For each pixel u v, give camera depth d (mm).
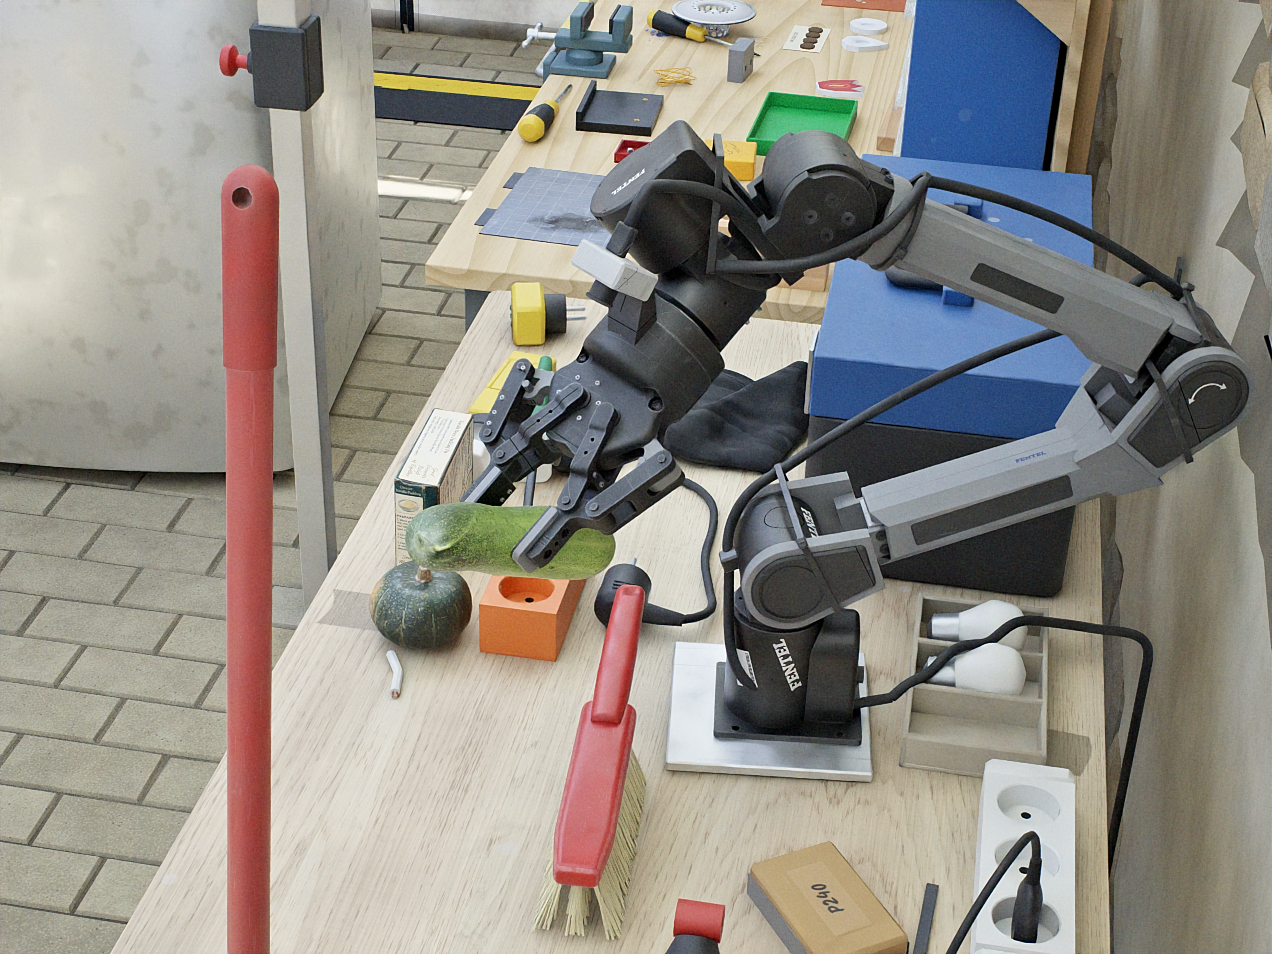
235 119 2817
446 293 3772
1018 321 1507
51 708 2659
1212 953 1454
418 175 4242
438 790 1312
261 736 1059
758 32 2695
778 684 1338
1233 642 1545
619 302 1161
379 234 3590
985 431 1457
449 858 1256
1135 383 1259
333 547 2209
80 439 3081
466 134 4449
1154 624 1995
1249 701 1447
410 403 3396
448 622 1421
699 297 1180
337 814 1289
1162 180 2475
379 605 1426
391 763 1334
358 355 3540
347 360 3391
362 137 3385
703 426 1695
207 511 3086
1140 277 1298
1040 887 1151
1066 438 1296
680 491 1641
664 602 1504
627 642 1335
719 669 1411
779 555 1273
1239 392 1241
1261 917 1281
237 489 1010
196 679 2724
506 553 1159
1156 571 2030
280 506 3108
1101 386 1313
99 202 2874
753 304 1199
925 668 1390
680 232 1163
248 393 993
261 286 975
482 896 1228
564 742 1358
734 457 1665
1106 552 2680
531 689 1407
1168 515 1984
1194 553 1794
